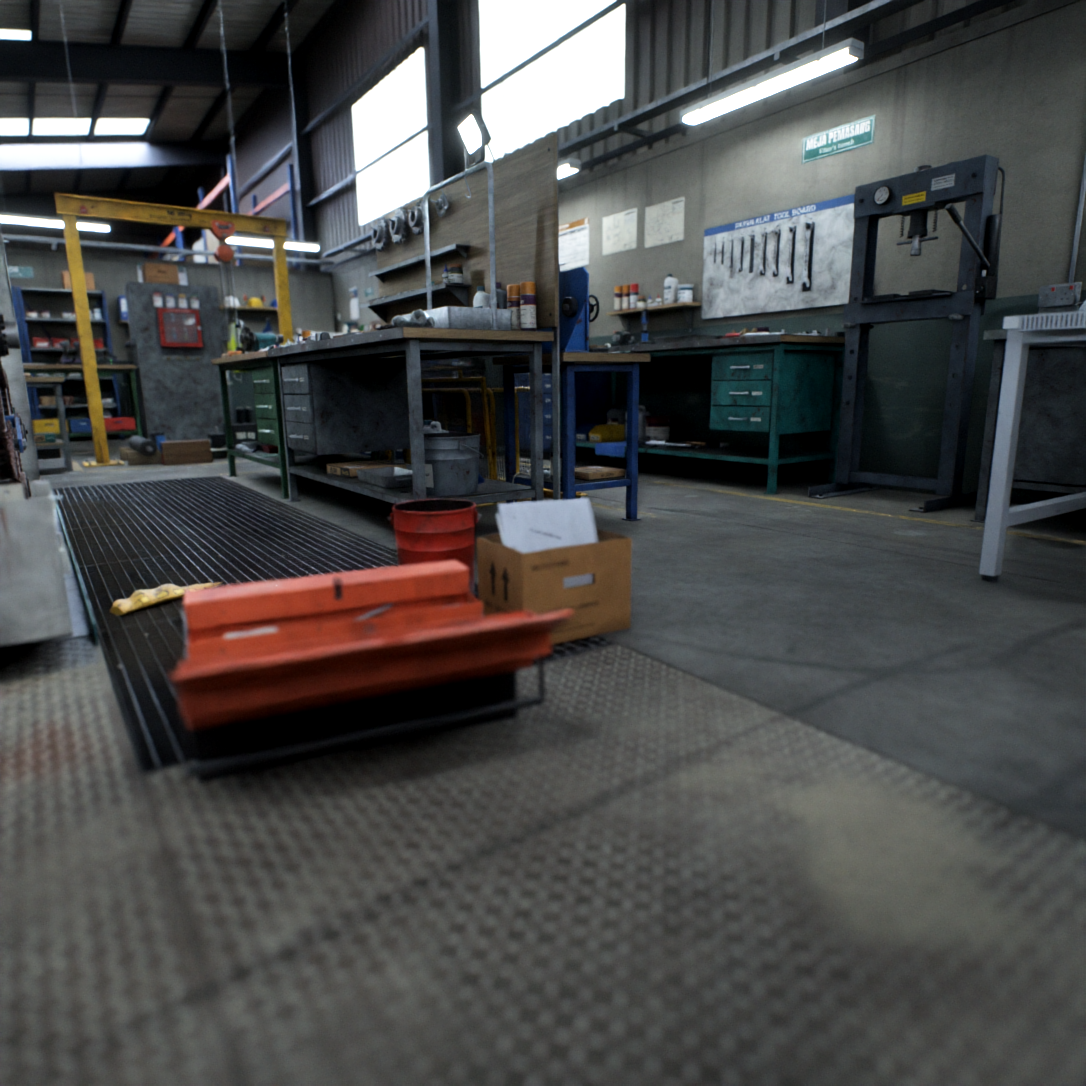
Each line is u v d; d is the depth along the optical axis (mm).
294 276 11037
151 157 15071
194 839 1073
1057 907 911
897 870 983
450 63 8140
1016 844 1035
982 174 3401
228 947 865
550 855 1025
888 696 1519
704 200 5236
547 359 3181
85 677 1687
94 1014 773
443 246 3692
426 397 4275
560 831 1080
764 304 4914
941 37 3822
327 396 3796
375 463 3816
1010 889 944
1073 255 3461
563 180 6873
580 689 1581
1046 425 3085
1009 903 919
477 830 1085
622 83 6126
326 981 813
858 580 2402
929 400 4121
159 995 798
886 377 4308
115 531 3449
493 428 3952
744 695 1534
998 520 2318
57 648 1880
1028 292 3653
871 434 4431
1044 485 3119
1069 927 877
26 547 1648
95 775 1252
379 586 1561
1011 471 2296
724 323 5233
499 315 2980
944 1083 685
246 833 1086
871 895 937
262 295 10824
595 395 6245
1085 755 1271
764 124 4755
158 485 5071
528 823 1101
